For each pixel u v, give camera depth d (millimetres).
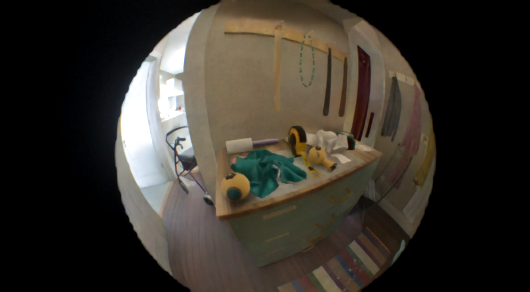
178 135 2700
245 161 255
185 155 1080
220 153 437
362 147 516
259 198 249
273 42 352
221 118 433
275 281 524
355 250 667
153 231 436
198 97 341
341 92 608
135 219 240
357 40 523
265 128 533
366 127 1136
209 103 386
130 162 805
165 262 293
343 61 489
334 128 718
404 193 732
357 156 443
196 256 595
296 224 362
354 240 770
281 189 277
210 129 433
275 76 394
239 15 221
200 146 426
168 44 669
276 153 448
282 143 541
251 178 274
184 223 874
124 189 220
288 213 297
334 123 698
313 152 352
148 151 1036
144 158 1009
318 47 404
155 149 1116
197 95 336
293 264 667
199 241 749
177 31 443
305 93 526
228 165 364
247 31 278
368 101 1056
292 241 463
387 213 931
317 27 349
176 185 1367
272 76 432
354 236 816
